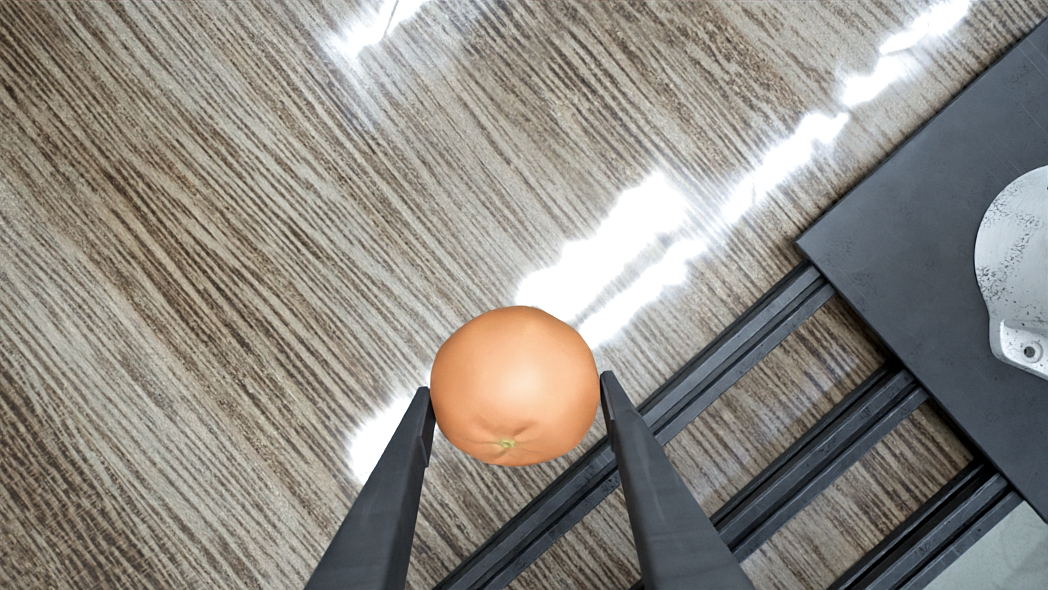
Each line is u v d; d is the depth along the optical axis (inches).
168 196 18.33
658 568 5.30
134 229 18.34
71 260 18.37
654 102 18.13
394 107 18.24
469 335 7.46
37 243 18.38
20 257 18.39
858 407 16.93
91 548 18.33
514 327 7.39
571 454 18.13
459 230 18.20
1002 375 16.54
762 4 18.09
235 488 18.27
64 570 18.34
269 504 18.26
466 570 17.03
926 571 16.78
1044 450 16.51
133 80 18.36
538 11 18.19
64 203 18.38
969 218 16.56
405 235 18.22
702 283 18.09
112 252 18.35
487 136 18.20
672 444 18.09
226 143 18.31
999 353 16.32
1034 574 49.92
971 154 16.57
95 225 18.36
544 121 18.17
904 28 18.03
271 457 18.26
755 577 18.04
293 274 18.27
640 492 6.12
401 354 18.21
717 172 18.09
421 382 18.20
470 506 18.17
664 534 5.62
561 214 18.16
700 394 16.93
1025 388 16.53
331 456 18.23
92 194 18.36
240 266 18.29
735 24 18.10
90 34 18.38
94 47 18.38
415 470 7.00
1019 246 15.34
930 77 18.01
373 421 18.22
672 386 17.06
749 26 18.09
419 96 18.23
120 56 18.36
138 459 18.32
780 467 17.55
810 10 18.07
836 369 18.02
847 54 18.05
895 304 16.58
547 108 18.17
